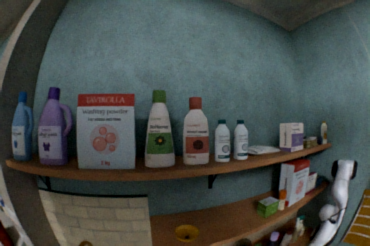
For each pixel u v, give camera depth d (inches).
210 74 29.04
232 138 29.82
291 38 38.73
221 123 20.65
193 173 17.10
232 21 31.52
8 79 9.88
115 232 22.71
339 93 24.34
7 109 10.99
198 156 19.24
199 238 18.22
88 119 15.54
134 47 25.28
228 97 29.90
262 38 33.99
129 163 16.80
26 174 15.73
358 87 15.86
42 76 20.11
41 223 15.28
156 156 17.58
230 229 19.75
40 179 19.37
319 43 27.50
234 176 29.75
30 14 8.38
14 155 11.79
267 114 32.71
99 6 23.15
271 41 35.01
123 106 16.82
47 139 14.16
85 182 22.25
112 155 16.25
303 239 24.51
